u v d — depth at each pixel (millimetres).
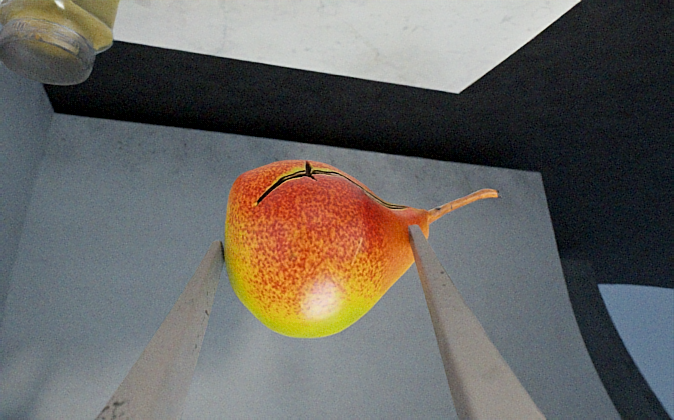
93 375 1731
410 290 2168
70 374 1715
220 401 1785
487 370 94
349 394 1895
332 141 2819
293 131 2704
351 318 148
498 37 516
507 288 2278
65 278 1873
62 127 2168
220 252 172
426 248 145
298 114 2480
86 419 1656
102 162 2131
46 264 1882
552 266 2394
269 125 2639
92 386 1712
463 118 2425
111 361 1769
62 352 1744
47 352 1732
